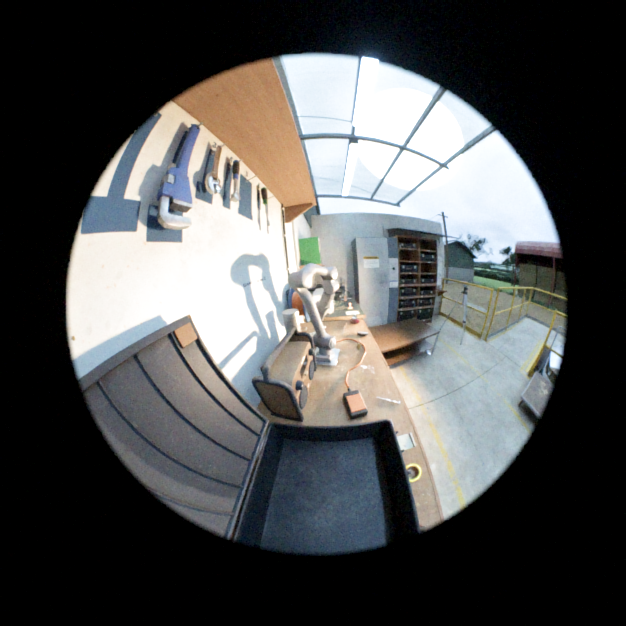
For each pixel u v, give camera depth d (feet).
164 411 0.195
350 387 1.541
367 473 0.444
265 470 0.414
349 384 1.597
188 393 0.367
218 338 0.943
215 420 0.422
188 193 0.383
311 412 1.225
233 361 1.085
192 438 0.233
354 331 3.085
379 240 6.665
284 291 2.796
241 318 1.322
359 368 1.877
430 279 7.115
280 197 2.229
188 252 0.631
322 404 1.330
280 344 1.273
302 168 1.375
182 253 0.578
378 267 7.147
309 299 1.683
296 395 1.081
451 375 3.246
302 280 1.451
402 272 7.270
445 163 1.749
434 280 7.161
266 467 0.442
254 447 0.519
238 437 0.476
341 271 9.042
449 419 1.731
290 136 0.693
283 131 0.598
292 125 0.528
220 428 0.416
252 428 0.603
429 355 4.914
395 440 0.498
